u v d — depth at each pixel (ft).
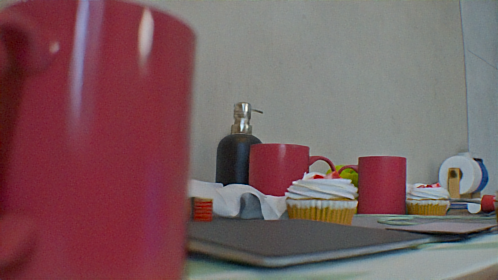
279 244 0.747
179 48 0.516
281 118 2.985
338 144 3.347
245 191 1.431
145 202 0.465
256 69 2.873
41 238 0.415
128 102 0.459
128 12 0.465
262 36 2.927
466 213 3.158
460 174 3.966
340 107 3.393
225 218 1.778
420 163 4.129
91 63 0.444
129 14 0.466
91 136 0.437
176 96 0.510
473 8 5.367
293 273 0.664
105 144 0.443
